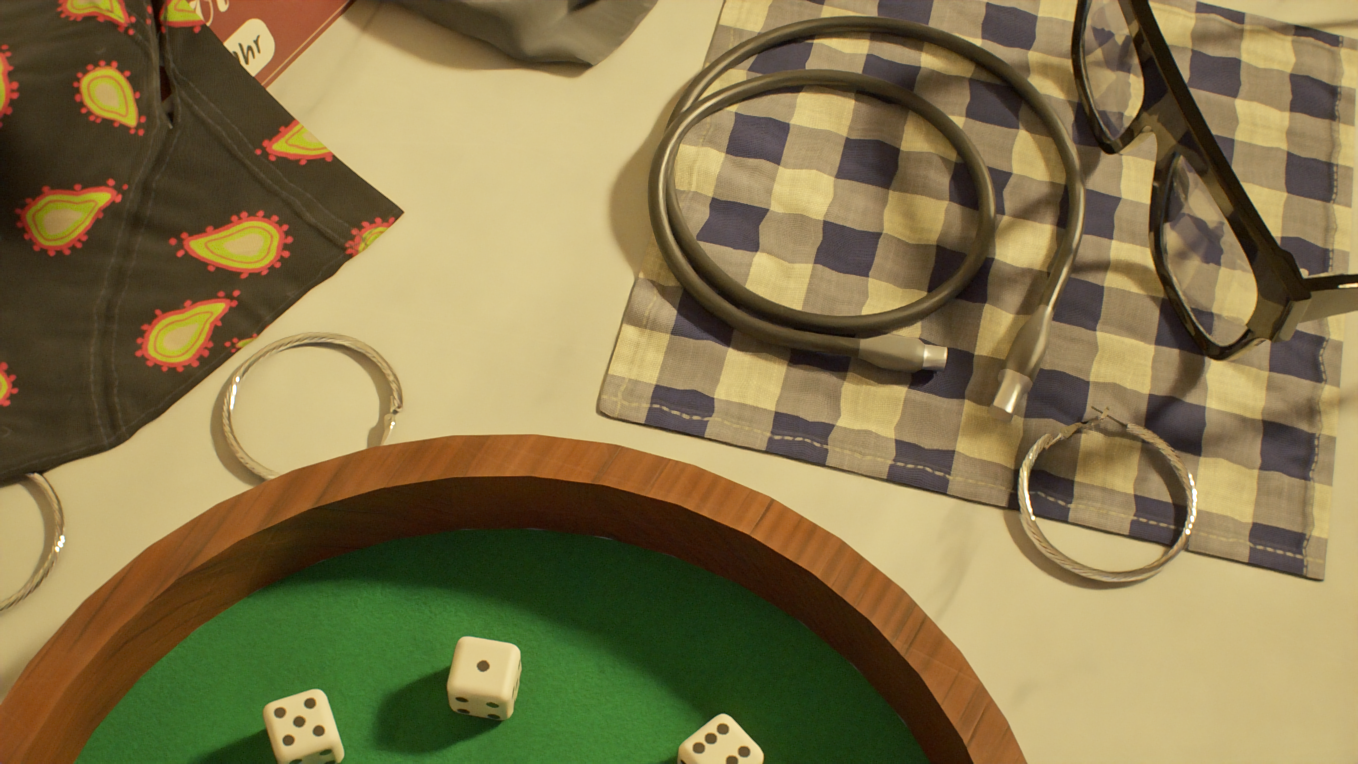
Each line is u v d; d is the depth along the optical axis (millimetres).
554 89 592
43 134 527
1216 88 601
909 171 579
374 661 486
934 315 552
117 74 535
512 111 587
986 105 594
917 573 511
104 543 507
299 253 555
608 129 585
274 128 569
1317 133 593
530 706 481
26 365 532
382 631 490
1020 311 554
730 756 459
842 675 488
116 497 515
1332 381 546
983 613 506
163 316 542
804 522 477
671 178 568
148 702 477
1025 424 535
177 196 559
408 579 498
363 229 560
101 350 536
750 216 568
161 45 554
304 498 476
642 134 584
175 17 552
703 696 484
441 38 602
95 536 508
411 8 602
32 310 542
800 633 493
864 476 526
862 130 587
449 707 480
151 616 465
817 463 527
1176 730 490
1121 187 579
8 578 501
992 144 586
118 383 530
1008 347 548
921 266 561
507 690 467
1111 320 554
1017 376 532
